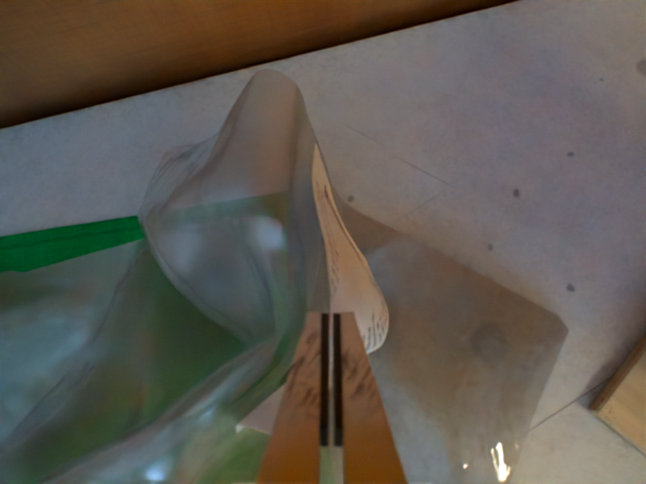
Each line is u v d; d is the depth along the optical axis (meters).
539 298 0.258
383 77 0.281
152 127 0.283
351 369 0.106
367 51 0.284
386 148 0.275
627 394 0.240
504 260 0.262
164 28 0.255
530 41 0.280
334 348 0.113
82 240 0.274
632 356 0.247
